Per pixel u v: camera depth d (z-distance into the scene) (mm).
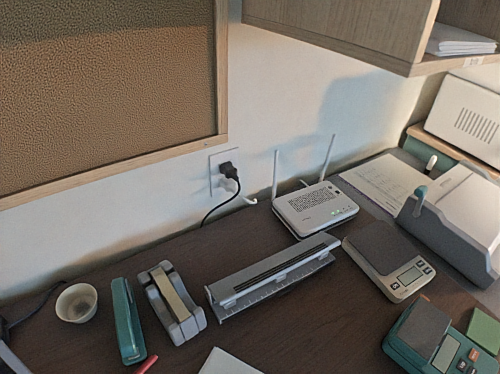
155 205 557
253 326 468
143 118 430
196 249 591
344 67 637
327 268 567
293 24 346
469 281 564
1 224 397
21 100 319
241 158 619
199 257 576
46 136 362
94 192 465
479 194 676
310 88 614
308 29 329
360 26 270
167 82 419
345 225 664
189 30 391
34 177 381
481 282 539
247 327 467
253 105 552
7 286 460
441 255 612
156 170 511
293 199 680
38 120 345
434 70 270
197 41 407
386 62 260
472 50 324
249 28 453
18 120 330
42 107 339
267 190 744
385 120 893
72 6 296
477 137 791
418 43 228
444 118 864
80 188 446
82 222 483
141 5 338
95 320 458
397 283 516
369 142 914
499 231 572
